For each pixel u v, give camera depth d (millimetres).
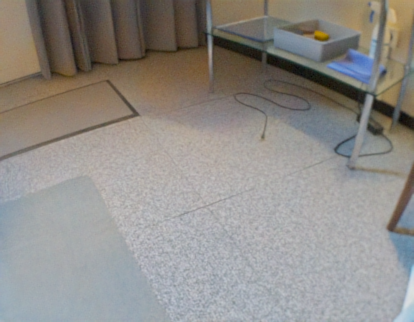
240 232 766
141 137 1122
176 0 1580
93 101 1366
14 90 1614
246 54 1613
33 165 1070
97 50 1657
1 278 732
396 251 648
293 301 611
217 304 633
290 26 989
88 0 1483
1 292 701
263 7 1382
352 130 1035
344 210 771
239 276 676
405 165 867
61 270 738
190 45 1724
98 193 928
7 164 1094
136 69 1606
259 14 1424
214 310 624
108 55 1627
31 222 867
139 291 677
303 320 575
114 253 762
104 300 668
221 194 871
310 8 1174
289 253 701
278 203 822
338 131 1037
